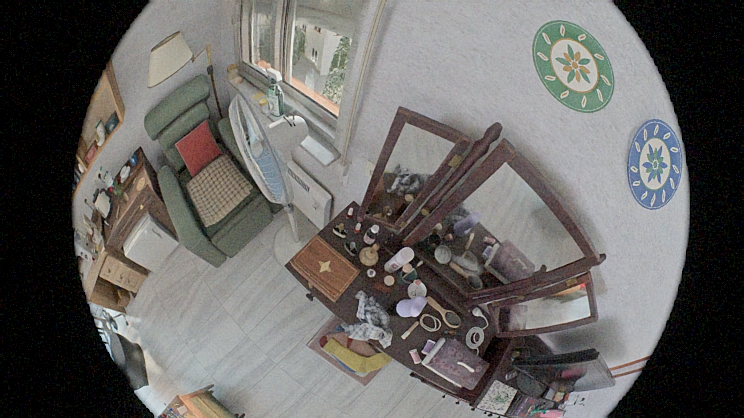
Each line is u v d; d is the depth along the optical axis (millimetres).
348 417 1052
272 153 488
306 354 1254
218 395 802
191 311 1092
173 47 432
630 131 181
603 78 170
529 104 354
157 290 1009
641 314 225
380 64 520
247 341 1165
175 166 1056
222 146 1320
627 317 306
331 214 1429
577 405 509
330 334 941
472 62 376
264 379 1053
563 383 470
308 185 1203
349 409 1095
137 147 762
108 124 294
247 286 1363
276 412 920
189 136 1020
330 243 938
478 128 479
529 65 296
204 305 1166
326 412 1039
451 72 425
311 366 1217
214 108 1346
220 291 1270
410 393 1252
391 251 953
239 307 1269
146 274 992
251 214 1239
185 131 1000
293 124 650
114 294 557
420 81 491
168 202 870
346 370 913
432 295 936
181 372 740
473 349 843
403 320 855
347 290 863
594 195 339
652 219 183
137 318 726
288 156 765
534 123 372
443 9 317
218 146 1304
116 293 604
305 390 1103
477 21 297
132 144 692
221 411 620
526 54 284
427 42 402
